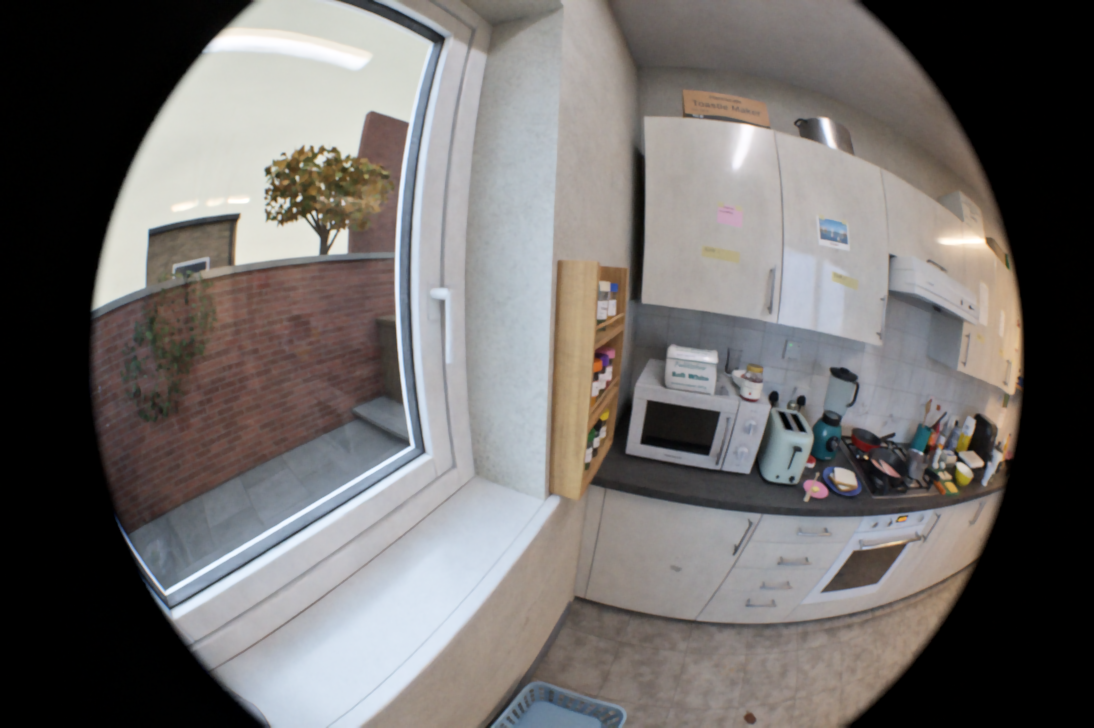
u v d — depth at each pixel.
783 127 0.841
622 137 0.835
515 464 0.633
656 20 0.621
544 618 0.819
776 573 0.771
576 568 1.125
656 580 0.992
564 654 0.924
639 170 1.146
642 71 1.024
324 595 0.298
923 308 0.641
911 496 0.472
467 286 0.577
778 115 0.827
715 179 0.834
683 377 0.917
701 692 0.604
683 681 0.694
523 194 0.489
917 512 0.428
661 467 0.979
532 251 0.508
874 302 0.659
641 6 0.548
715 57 0.770
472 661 0.391
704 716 0.461
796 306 0.821
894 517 0.502
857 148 0.661
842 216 0.650
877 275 0.628
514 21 0.379
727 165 0.799
